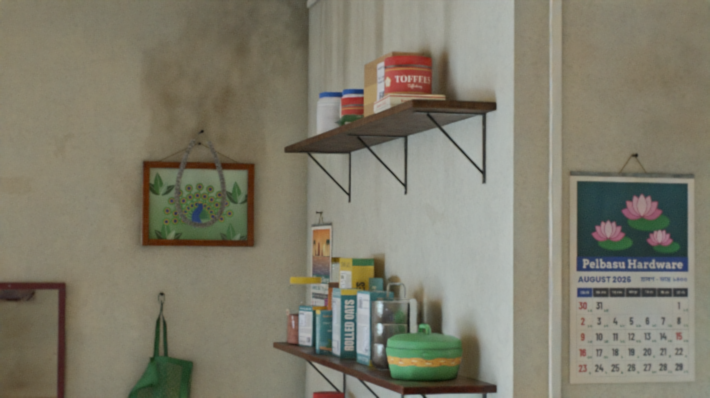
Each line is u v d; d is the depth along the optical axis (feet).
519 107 9.412
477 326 10.051
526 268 9.382
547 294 9.415
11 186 15.023
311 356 12.267
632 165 9.618
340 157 14.318
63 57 15.221
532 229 9.404
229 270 15.619
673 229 9.666
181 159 15.522
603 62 9.589
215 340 15.548
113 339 15.250
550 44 9.468
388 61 10.756
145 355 15.336
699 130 9.766
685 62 9.757
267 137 15.792
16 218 15.024
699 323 9.710
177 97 15.536
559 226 9.413
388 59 10.757
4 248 14.979
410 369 9.850
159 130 15.469
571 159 9.499
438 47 11.088
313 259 15.431
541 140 9.445
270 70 15.830
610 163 9.575
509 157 9.460
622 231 9.563
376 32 12.987
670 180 9.674
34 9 15.158
